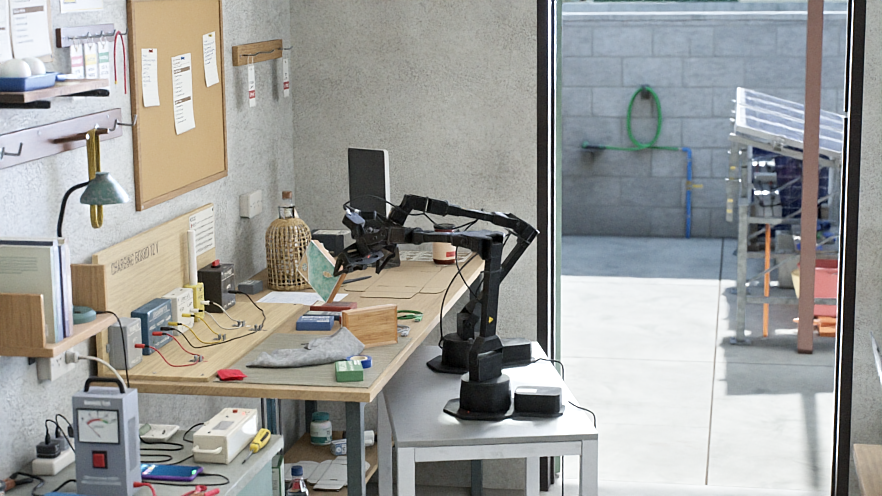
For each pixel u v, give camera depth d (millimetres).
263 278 4897
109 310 3736
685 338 7658
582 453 3705
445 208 4212
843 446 5224
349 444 3631
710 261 9646
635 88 10406
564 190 10614
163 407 4217
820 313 8043
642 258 9767
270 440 3545
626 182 10526
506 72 5210
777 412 6375
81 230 3663
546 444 3693
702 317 8112
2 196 3265
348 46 5293
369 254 4098
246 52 4793
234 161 4765
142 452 3466
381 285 4756
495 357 3891
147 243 3968
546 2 5145
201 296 4260
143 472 3295
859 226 5088
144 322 3864
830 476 5572
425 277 4873
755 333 7747
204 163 4465
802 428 6152
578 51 10432
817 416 6313
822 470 5639
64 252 3202
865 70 4998
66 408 3602
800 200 9987
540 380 4177
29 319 3128
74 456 3402
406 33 5249
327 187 5394
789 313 8185
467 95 5248
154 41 4062
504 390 3856
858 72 5003
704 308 8324
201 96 4427
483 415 3824
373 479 5552
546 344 5349
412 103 5287
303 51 5325
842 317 5150
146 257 3963
